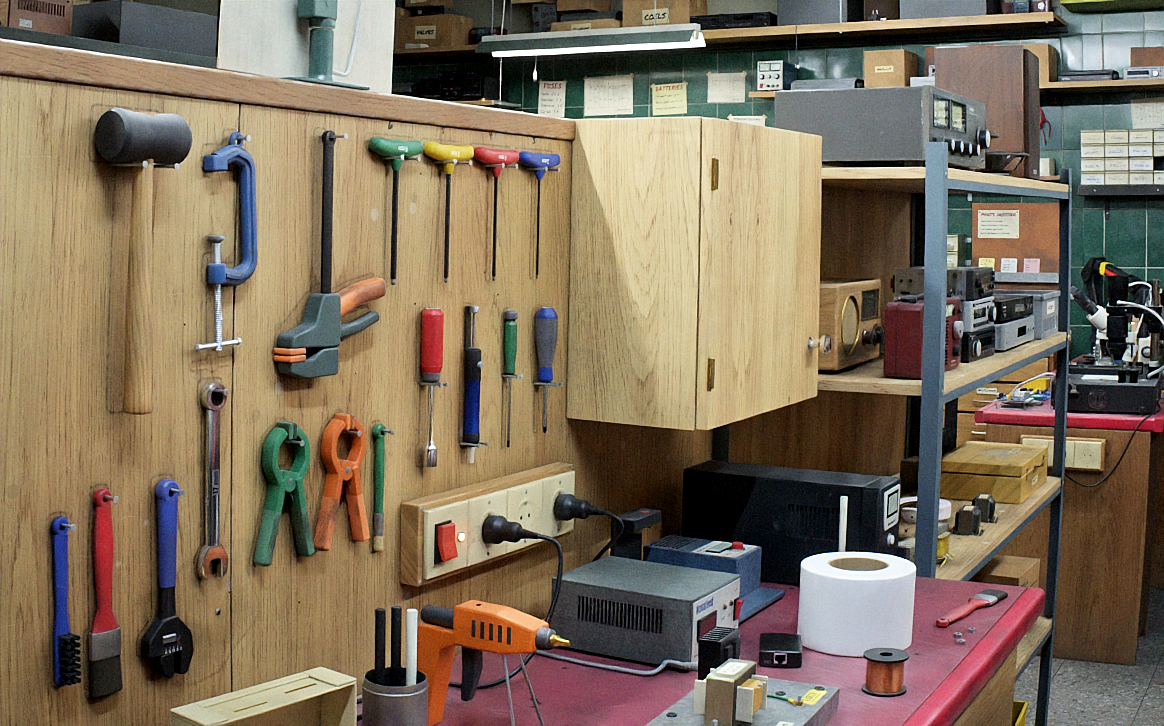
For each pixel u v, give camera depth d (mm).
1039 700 3053
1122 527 3979
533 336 1858
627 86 7480
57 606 1158
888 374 2240
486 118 1769
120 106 1265
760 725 1355
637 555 1963
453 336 1702
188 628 1279
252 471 1391
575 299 1931
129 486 1249
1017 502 2806
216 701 1168
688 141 1860
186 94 1331
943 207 2155
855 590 1670
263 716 1221
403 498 1603
